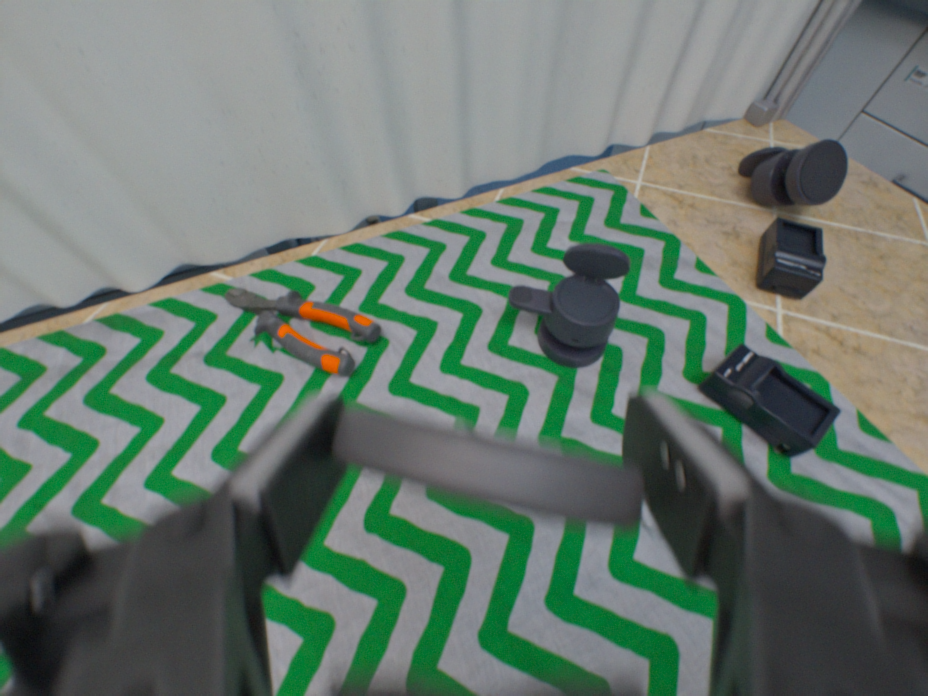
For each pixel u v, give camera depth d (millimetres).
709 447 72
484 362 388
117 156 348
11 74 294
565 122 530
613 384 374
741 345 353
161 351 398
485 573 290
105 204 379
